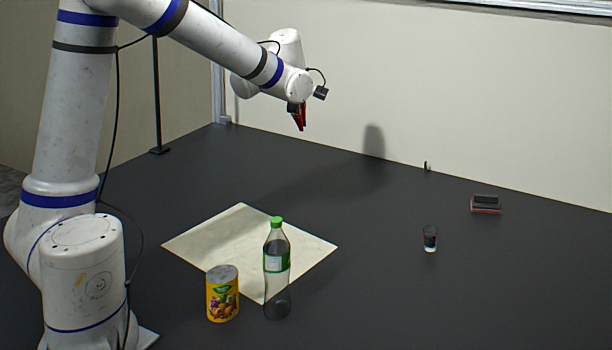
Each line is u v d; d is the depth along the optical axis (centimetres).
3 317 133.3
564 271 155.5
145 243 163.7
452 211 185.2
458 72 204.1
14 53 358.8
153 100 306.2
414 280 150.2
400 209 185.6
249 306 138.9
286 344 127.1
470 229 174.9
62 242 114.3
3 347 124.4
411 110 214.7
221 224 174.3
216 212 181.1
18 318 133.1
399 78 215.2
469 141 205.8
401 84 215.2
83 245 113.5
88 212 129.7
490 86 199.3
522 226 177.3
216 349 125.2
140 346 124.4
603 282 151.3
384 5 213.9
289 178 205.1
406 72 213.5
